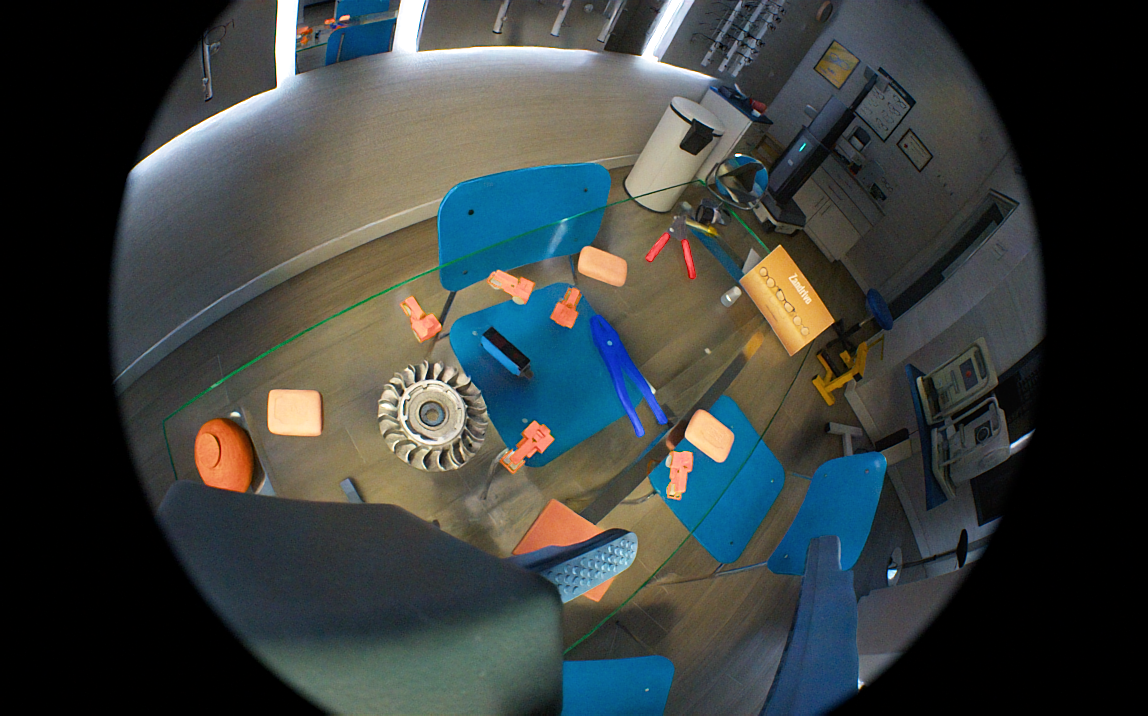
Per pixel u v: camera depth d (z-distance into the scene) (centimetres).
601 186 79.6
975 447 66.2
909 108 177.9
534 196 71.8
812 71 242.4
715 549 74.4
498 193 65.3
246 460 28.7
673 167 187.8
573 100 151.8
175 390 67.3
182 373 72.3
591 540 11.4
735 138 213.0
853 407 195.2
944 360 129.6
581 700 43.6
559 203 77.1
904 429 131.0
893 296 255.1
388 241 142.0
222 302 88.9
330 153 91.2
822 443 168.5
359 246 135.4
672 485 49.6
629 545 12.0
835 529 57.2
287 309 108.9
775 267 78.5
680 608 99.9
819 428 173.6
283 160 77.5
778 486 90.8
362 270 130.5
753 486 89.0
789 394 178.0
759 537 125.8
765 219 257.3
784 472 96.3
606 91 159.0
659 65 160.9
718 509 82.1
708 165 239.3
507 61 109.5
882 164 234.9
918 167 201.1
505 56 106.7
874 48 171.8
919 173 203.5
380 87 85.0
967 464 71.1
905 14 115.2
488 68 107.4
